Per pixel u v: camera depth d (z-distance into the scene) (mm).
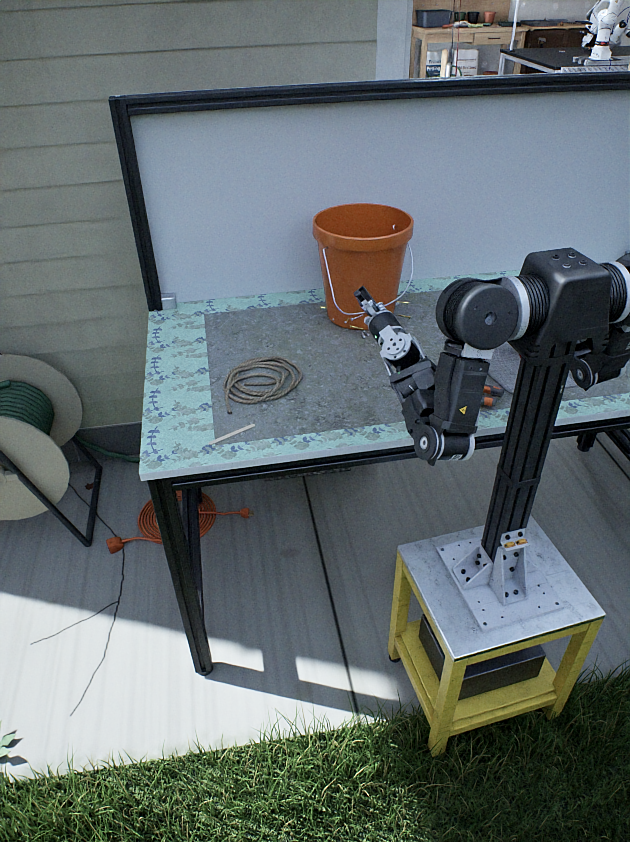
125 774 1558
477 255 1952
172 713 1683
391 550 2121
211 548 2144
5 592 2009
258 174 1688
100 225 1969
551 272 962
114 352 2246
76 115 1770
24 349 2177
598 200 1910
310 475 2422
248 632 1880
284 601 1966
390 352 1155
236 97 1529
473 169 1784
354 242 1523
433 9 6957
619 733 1610
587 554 2088
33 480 1978
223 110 1577
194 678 1764
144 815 1481
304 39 1748
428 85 1589
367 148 1697
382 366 1571
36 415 2065
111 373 2291
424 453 1036
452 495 2323
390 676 1758
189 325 1759
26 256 1984
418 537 2165
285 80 1804
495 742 1550
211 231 1759
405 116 1663
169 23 1672
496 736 1578
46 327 2145
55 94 1727
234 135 1617
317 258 1865
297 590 1999
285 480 2405
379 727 1593
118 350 2244
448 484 2370
